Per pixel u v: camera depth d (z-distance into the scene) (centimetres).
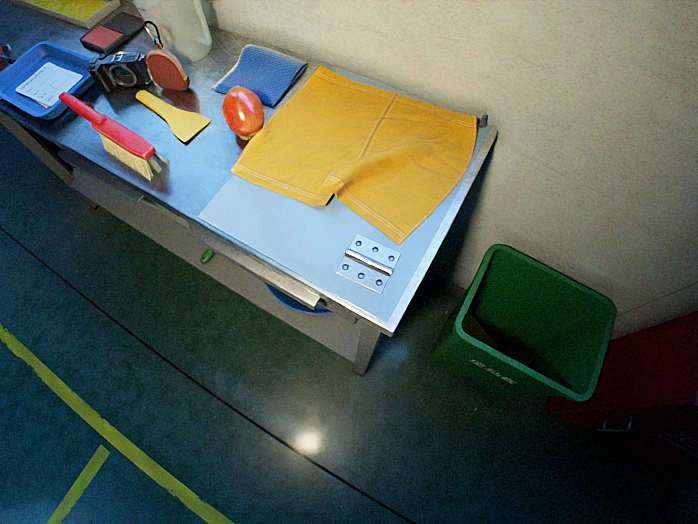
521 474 111.4
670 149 50.2
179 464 115.7
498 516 106.8
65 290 141.9
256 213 59.2
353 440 117.9
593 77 48.7
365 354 87.2
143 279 142.8
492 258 93.1
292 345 131.1
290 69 70.7
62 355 131.1
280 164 62.7
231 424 120.7
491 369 93.0
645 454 98.2
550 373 94.4
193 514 109.5
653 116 48.0
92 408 123.2
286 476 113.9
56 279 144.1
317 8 64.1
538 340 111.9
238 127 61.5
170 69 66.8
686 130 46.7
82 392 125.5
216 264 122.4
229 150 65.0
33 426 120.7
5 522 107.9
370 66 69.8
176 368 128.6
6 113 74.6
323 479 113.3
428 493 110.5
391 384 124.7
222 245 62.4
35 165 170.0
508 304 107.0
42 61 79.2
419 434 117.9
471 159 62.1
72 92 70.1
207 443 118.3
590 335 85.1
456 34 55.0
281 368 128.0
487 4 48.5
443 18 53.9
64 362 130.0
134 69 69.5
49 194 162.1
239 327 134.2
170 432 119.9
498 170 74.5
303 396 124.0
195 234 63.4
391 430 118.8
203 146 65.7
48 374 128.2
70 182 139.1
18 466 115.2
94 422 121.2
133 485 113.0
